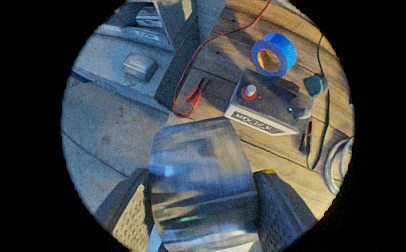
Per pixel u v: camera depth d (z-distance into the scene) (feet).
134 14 1.611
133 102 4.520
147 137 4.338
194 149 0.259
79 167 4.226
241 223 0.216
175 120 1.391
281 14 1.369
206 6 1.882
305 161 1.304
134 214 0.176
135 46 1.903
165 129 0.336
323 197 1.237
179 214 0.210
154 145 0.277
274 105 0.874
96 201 4.045
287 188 0.195
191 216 0.210
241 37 1.520
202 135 0.285
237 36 1.523
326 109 1.376
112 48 1.916
